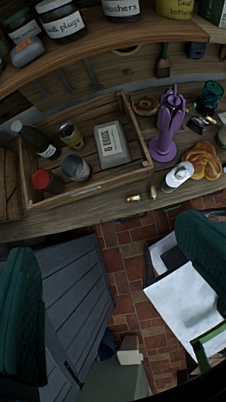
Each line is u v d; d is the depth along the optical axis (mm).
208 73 559
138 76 553
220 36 168
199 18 180
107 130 543
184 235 97
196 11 184
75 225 607
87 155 624
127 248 1426
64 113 535
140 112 586
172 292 534
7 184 583
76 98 611
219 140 517
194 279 527
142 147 475
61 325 541
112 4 151
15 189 630
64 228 613
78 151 628
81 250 998
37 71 216
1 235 661
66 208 619
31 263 81
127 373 893
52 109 654
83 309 766
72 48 206
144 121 608
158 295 542
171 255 1125
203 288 515
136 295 1364
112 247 1450
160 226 1403
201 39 185
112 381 806
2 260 421
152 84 634
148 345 1266
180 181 446
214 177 510
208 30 173
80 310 733
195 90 588
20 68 223
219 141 521
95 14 219
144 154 485
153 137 596
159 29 187
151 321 1305
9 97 487
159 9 175
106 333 1269
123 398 576
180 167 421
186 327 502
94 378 861
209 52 412
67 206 620
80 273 895
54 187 635
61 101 602
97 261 1243
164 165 579
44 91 485
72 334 571
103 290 1172
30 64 219
